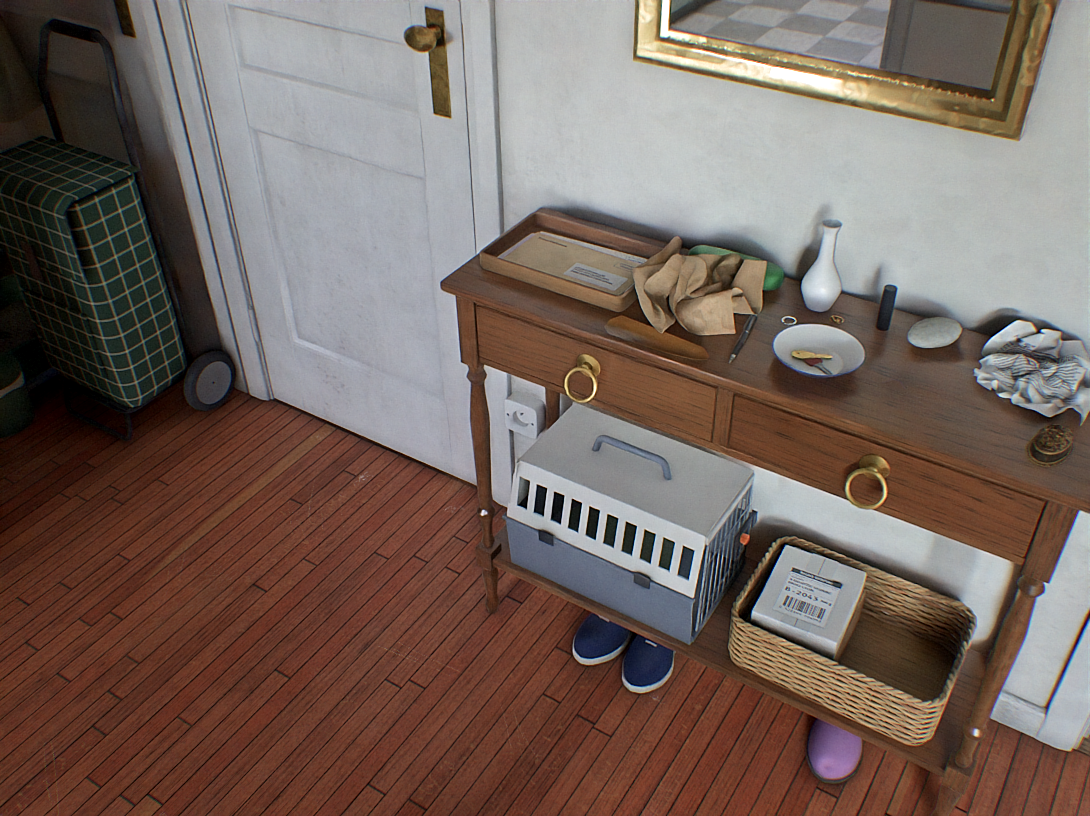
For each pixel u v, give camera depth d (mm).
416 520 2415
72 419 2719
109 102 2477
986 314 1571
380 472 2549
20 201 2274
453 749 1942
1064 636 1808
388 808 1850
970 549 1817
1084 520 1667
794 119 1570
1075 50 1320
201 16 2144
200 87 2257
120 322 2427
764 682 1845
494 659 2103
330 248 2324
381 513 2434
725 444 1580
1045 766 1902
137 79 2366
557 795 1866
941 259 1563
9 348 2872
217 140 2334
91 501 2476
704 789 1873
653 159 1741
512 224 1988
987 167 1455
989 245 1513
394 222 2168
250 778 1899
